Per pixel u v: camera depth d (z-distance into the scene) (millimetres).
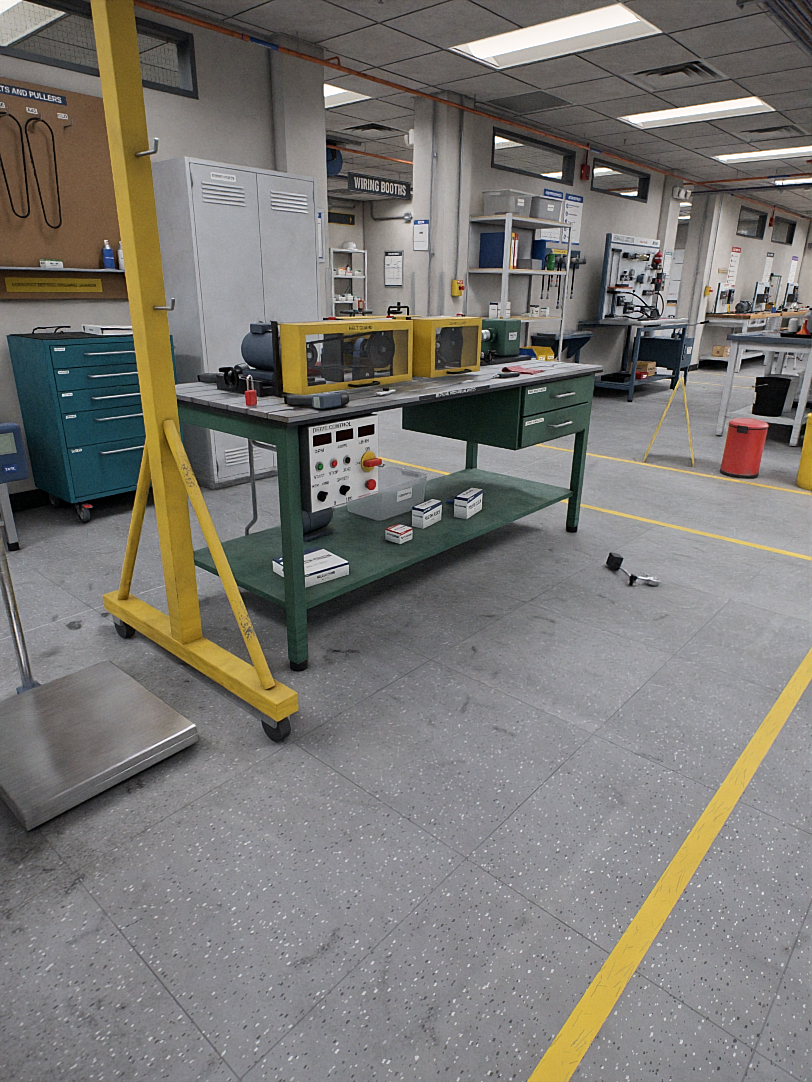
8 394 3601
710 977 1271
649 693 2161
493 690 2165
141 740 1779
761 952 1320
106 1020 1182
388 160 8265
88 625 2536
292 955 1301
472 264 6199
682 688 2190
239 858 1518
